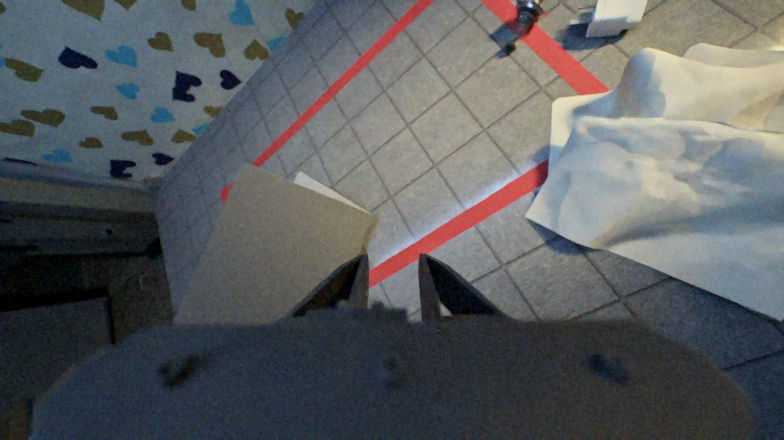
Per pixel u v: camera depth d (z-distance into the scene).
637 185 0.256
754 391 0.239
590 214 0.285
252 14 0.532
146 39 0.486
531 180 0.341
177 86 0.579
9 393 1.792
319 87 0.532
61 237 1.663
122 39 0.470
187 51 0.532
